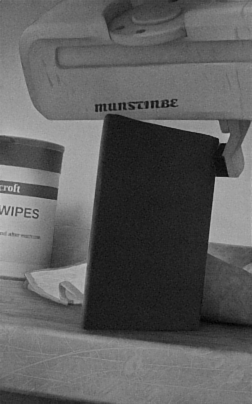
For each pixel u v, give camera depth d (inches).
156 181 24.86
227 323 30.27
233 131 25.43
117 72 25.69
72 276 35.08
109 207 23.93
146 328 25.09
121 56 25.50
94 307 23.79
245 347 23.37
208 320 29.94
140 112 26.02
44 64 26.52
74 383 22.77
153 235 25.02
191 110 25.28
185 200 25.71
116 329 24.36
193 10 23.88
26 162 40.83
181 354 22.40
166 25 24.32
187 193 25.73
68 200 46.65
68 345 22.84
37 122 47.09
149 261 25.01
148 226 24.86
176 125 45.98
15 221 40.72
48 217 41.72
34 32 25.75
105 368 22.67
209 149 26.29
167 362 22.44
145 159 24.52
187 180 25.67
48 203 41.65
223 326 28.96
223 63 24.24
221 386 22.21
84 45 25.70
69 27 25.11
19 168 40.78
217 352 22.30
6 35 47.56
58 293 33.10
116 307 24.31
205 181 26.28
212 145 26.42
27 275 35.26
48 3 47.29
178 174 25.38
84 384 22.73
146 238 24.85
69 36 25.24
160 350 22.48
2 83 47.47
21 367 23.00
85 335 22.83
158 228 25.12
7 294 32.43
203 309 29.81
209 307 29.73
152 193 24.82
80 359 22.78
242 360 22.16
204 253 26.45
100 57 25.80
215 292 29.81
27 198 40.90
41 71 26.66
